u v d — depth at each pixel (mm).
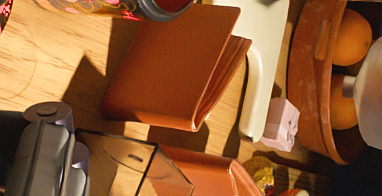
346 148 1057
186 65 590
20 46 510
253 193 696
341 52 958
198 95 567
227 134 814
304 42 921
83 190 236
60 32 545
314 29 918
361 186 2541
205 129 767
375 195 2509
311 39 916
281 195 884
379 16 1093
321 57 884
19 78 513
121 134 632
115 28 605
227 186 645
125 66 613
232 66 617
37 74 529
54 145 216
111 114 598
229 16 606
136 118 586
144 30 631
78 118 577
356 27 953
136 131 652
